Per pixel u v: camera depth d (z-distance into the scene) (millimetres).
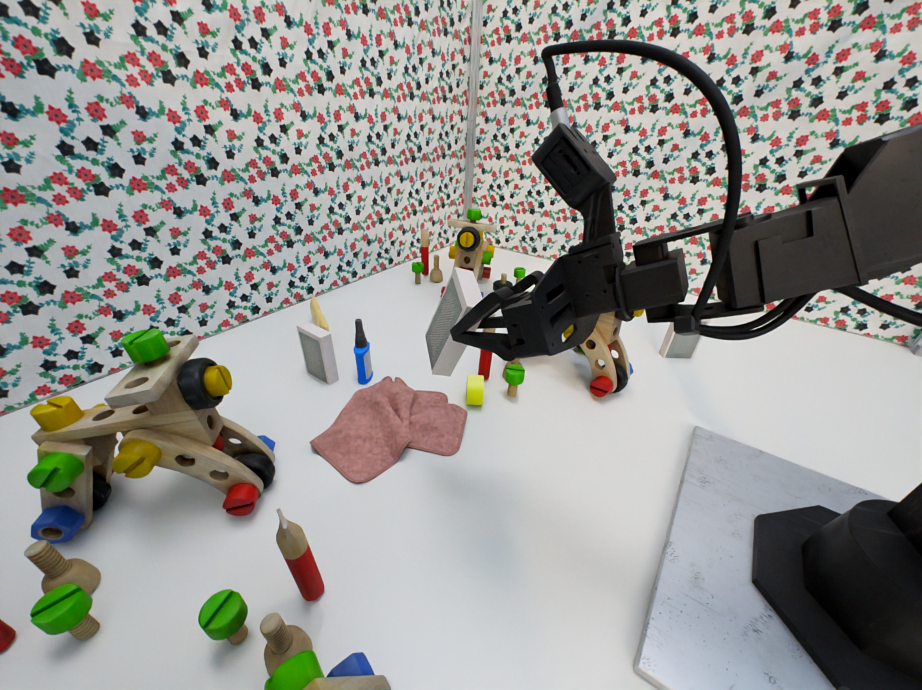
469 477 476
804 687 303
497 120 1087
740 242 208
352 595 356
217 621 287
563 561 392
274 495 442
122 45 499
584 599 362
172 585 356
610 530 424
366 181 897
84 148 503
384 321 806
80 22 464
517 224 1195
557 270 257
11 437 497
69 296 542
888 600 297
